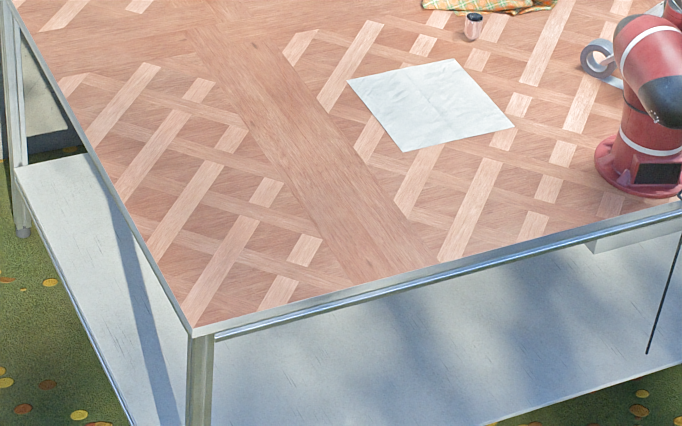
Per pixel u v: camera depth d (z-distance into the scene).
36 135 4.233
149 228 2.809
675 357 3.504
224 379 3.325
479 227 2.895
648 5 3.589
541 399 3.362
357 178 2.980
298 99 3.169
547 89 3.278
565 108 3.228
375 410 3.293
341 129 3.100
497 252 2.861
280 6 3.444
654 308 3.629
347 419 3.266
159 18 3.361
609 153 3.097
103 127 3.036
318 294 2.710
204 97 3.145
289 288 2.716
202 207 2.870
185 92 3.153
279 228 2.842
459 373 3.403
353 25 3.408
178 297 2.673
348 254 2.802
